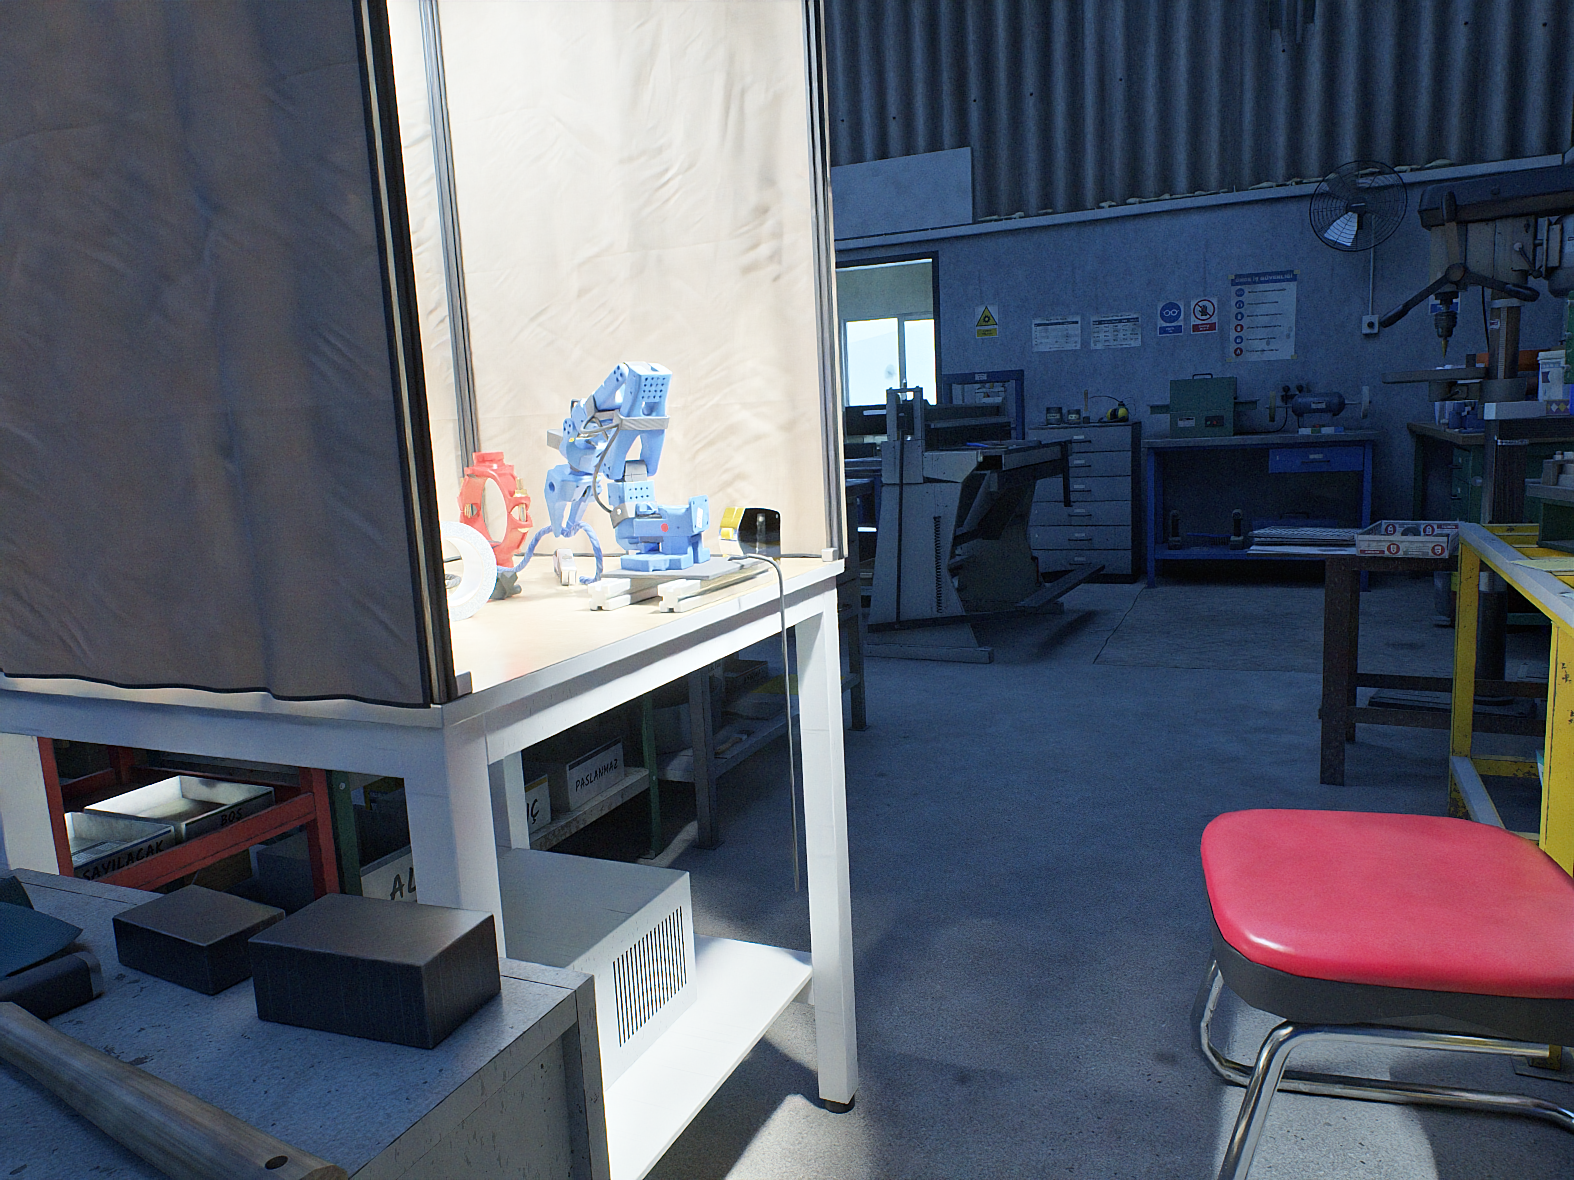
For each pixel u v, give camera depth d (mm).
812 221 1539
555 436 1485
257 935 572
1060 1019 1953
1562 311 5870
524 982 601
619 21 1638
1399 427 6261
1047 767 3319
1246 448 6599
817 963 1689
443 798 890
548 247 1759
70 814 1661
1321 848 1496
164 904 654
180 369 898
